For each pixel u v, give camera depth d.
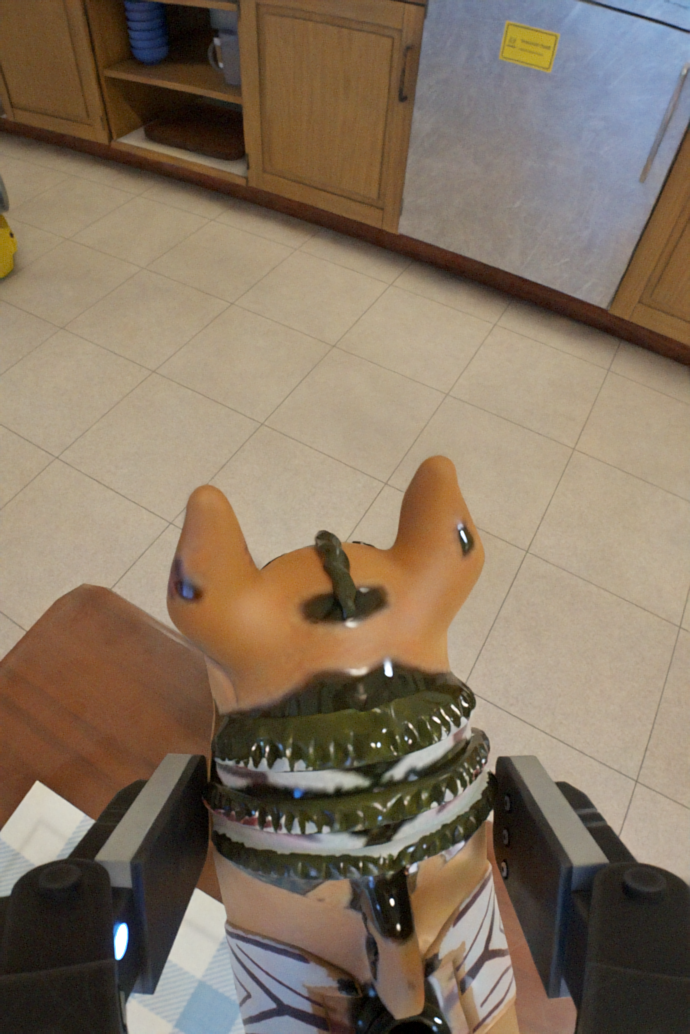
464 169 1.401
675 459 1.357
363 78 1.377
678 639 1.093
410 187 1.510
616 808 0.917
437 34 1.197
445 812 0.090
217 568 0.087
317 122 1.528
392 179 1.544
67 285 1.640
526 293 1.664
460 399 1.436
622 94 1.103
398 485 1.276
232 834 0.095
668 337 1.529
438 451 1.337
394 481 1.282
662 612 1.125
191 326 1.550
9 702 0.252
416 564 0.098
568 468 1.325
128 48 1.794
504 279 1.668
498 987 0.100
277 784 0.088
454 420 1.394
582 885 0.073
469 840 0.098
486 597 1.130
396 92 1.364
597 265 1.402
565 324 1.628
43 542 1.156
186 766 0.103
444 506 0.096
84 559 1.138
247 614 0.091
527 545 1.202
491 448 1.349
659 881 0.064
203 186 1.981
